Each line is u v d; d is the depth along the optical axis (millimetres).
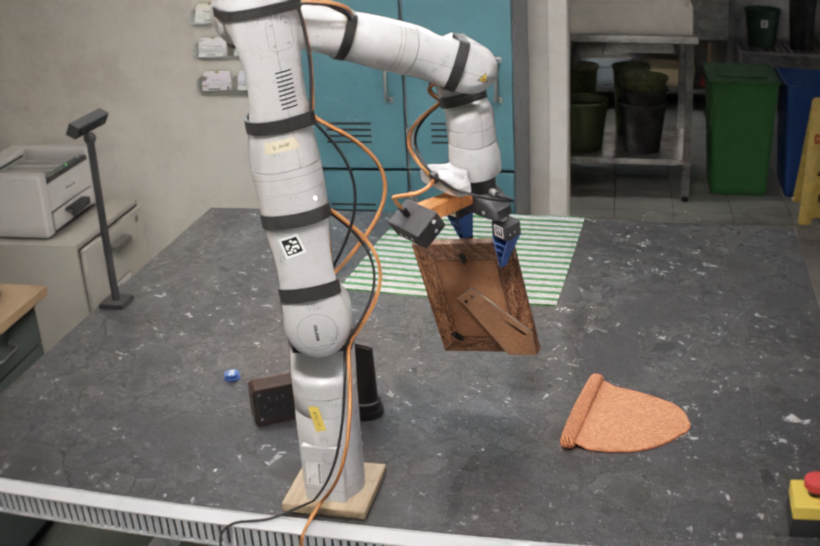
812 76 5314
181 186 3514
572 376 1815
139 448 1658
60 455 1644
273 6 1182
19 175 3060
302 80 1246
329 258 1329
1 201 3101
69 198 3233
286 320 1353
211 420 1734
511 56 2654
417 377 1842
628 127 5198
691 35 4859
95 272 3157
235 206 3504
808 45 6606
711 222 4920
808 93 4948
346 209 2927
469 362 1885
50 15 3347
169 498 1523
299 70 1236
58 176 3160
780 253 2287
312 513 1443
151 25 3292
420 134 2792
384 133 2811
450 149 1458
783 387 1731
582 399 1693
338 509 1460
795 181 5171
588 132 5240
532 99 3146
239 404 1781
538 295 2132
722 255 2292
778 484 1469
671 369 1817
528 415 1701
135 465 1611
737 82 4997
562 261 2294
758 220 4920
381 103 2778
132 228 3399
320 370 1420
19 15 3369
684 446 1584
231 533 1470
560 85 3094
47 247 3087
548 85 3103
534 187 3262
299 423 1450
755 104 5035
